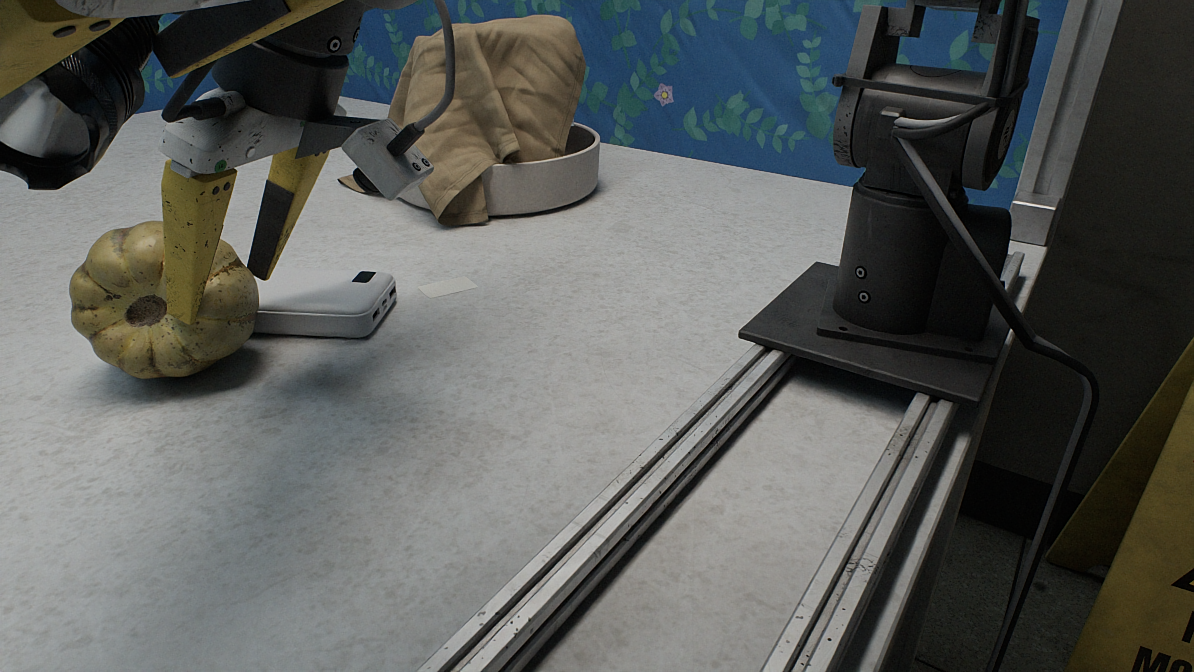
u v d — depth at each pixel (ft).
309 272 1.781
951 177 1.340
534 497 1.201
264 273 1.567
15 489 1.201
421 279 1.946
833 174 2.744
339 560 1.075
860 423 1.397
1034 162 2.262
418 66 2.345
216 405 1.420
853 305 1.514
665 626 0.981
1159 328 3.705
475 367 1.557
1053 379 4.068
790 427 1.383
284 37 1.155
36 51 0.534
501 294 1.872
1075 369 1.385
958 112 1.284
